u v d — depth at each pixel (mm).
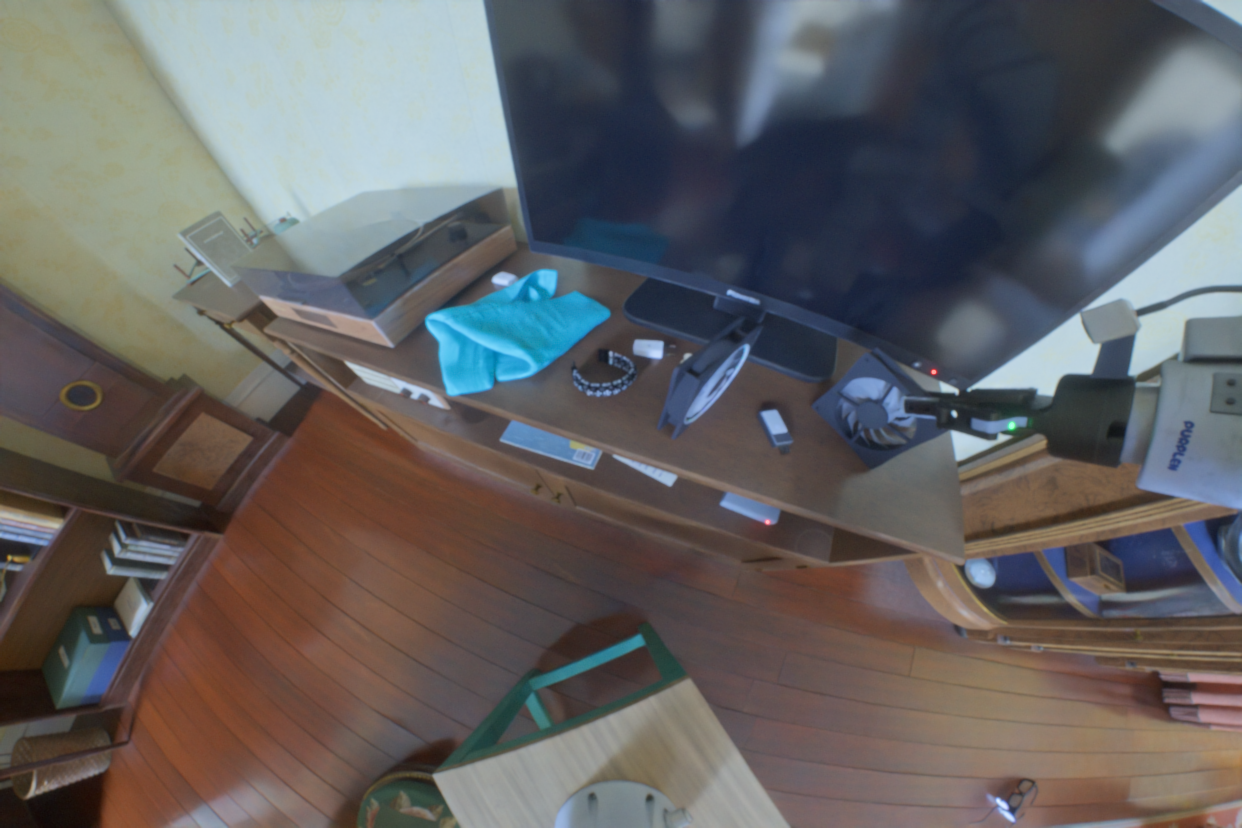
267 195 675
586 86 226
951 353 310
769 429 349
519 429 650
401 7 221
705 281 408
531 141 303
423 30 257
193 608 715
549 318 436
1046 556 455
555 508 1020
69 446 461
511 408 372
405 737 617
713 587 892
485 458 775
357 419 1190
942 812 436
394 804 415
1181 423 65
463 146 456
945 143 152
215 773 428
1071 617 432
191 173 515
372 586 851
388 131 441
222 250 541
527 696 586
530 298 481
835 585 881
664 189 311
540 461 617
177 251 603
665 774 276
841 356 437
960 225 199
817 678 730
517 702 530
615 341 435
